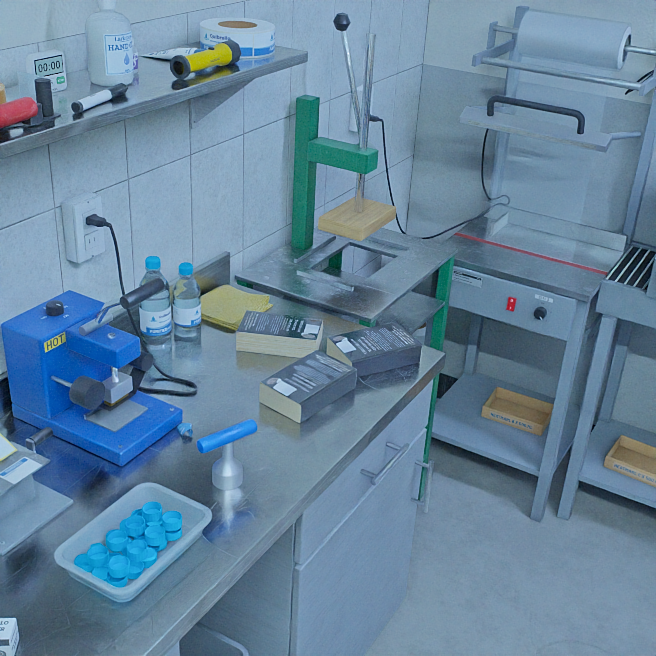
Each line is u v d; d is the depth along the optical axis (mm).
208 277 2137
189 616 1299
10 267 1617
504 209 2783
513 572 2591
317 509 1652
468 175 2947
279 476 1571
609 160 2691
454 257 2463
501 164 2806
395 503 2041
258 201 2268
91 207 1703
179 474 1562
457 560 2622
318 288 2197
